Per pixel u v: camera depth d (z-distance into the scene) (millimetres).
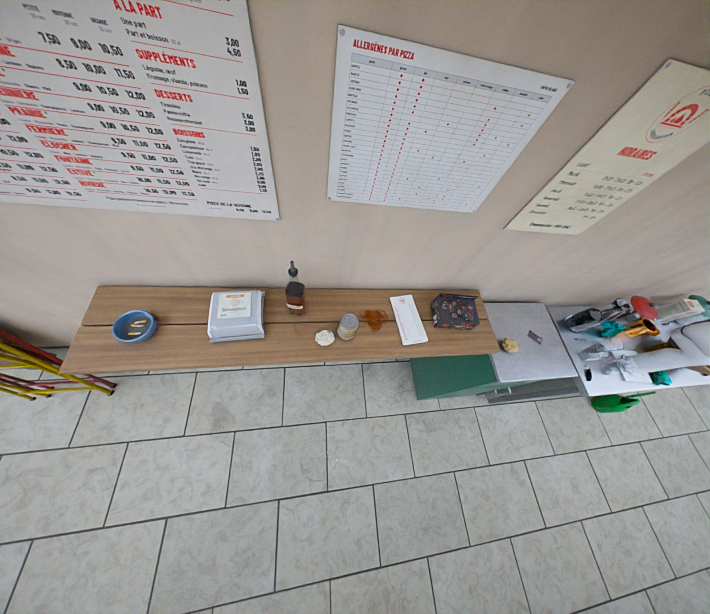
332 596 1335
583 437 2023
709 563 1765
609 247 910
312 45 353
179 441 1519
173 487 1417
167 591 1235
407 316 977
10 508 1264
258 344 827
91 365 711
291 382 1797
